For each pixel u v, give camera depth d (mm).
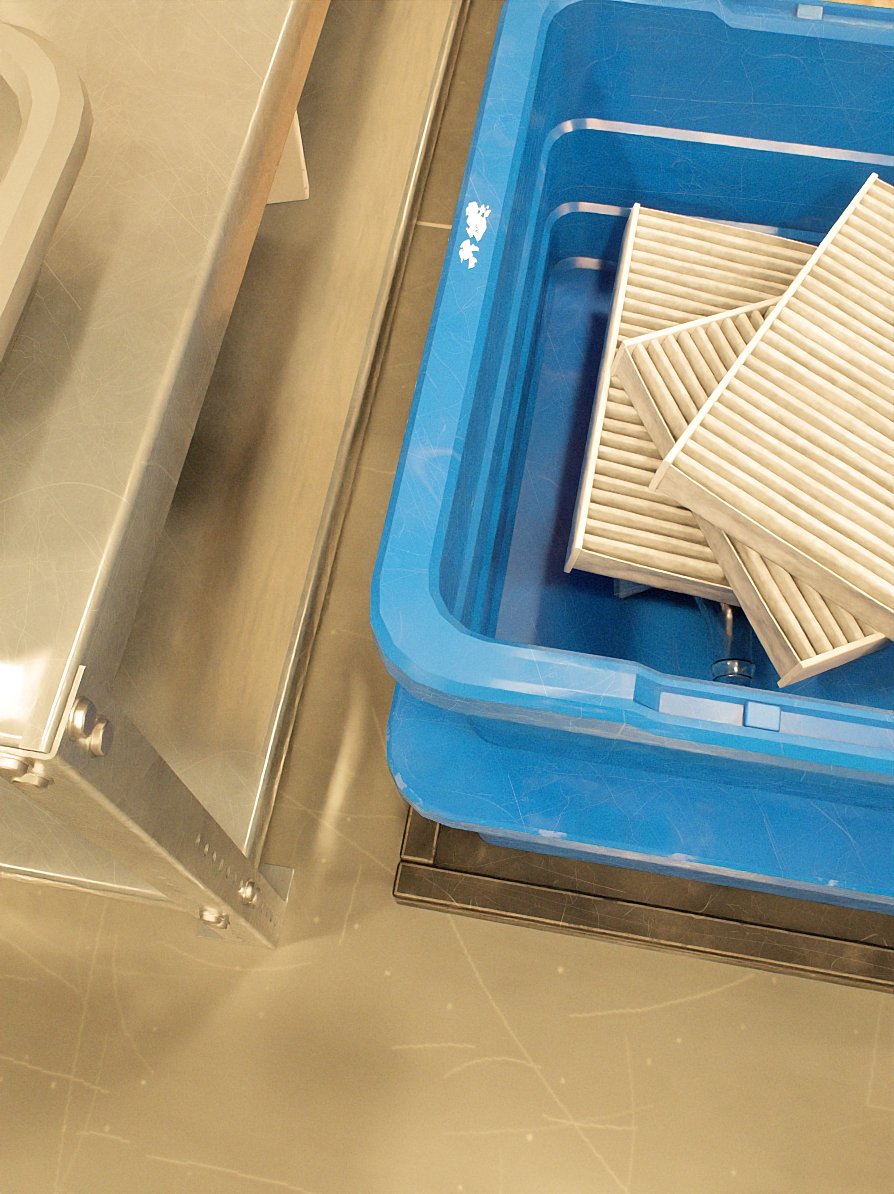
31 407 525
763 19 615
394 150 1151
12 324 440
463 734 652
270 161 632
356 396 1028
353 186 1132
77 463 513
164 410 529
